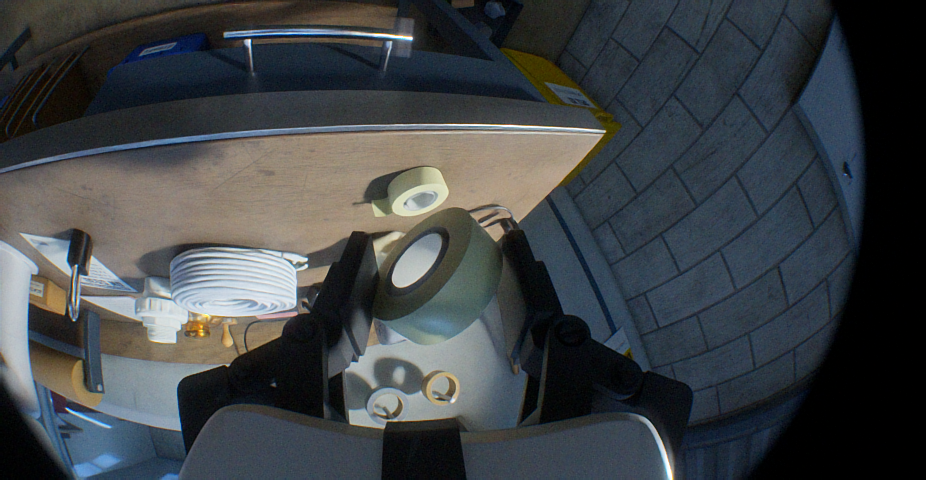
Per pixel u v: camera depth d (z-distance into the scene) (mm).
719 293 554
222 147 158
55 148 91
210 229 226
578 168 1204
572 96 1041
